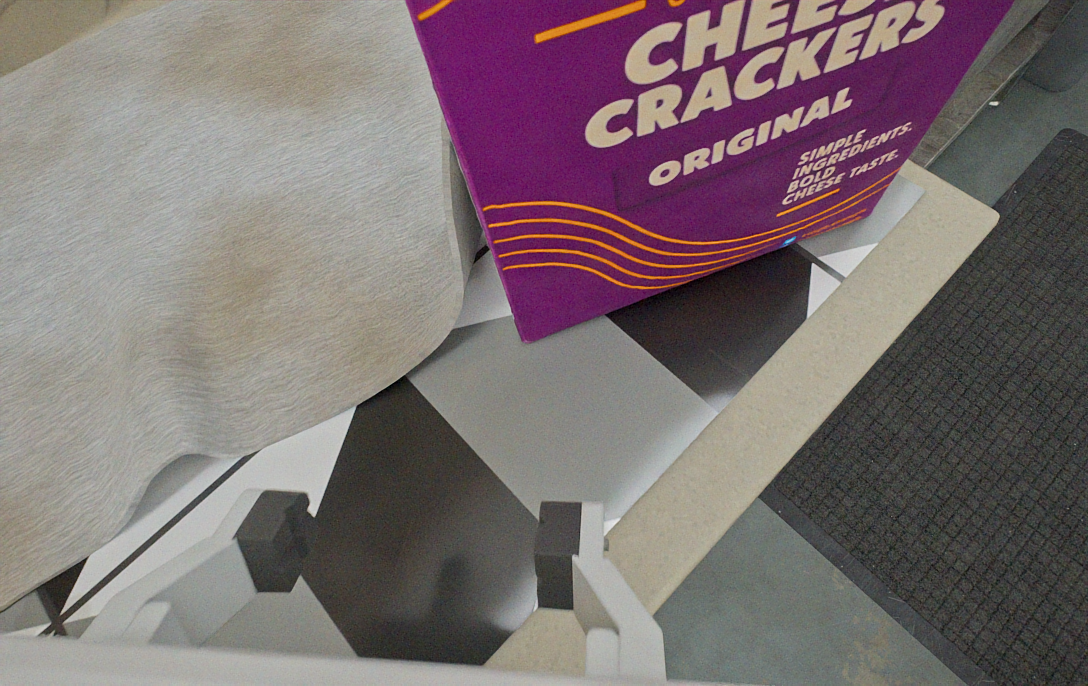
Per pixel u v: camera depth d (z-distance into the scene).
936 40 0.179
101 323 0.296
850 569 1.003
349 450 0.264
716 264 0.258
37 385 0.290
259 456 0.267
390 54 0.357
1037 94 1.340
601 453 0.252
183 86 0.366
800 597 0.997
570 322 0.261
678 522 0.240
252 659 0.109
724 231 0.234
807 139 0.199
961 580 0.977
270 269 0.302
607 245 0.216
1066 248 1.183
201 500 0.262
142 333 0.275
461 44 0.130
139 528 0.260
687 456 0.250
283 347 0.284
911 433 1.076
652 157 0.181
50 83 0.380
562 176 0.177
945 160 1.298
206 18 0.390
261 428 0.269
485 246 0.298
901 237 0.279
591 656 0.113
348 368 0.276
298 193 0.321
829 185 0.233
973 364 1.113
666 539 0.238
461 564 0.240
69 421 0.281
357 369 0.275
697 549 0.235
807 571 1.012
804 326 0.267
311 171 0.326
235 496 0.261
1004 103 1.340
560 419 0.259
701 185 0.202
